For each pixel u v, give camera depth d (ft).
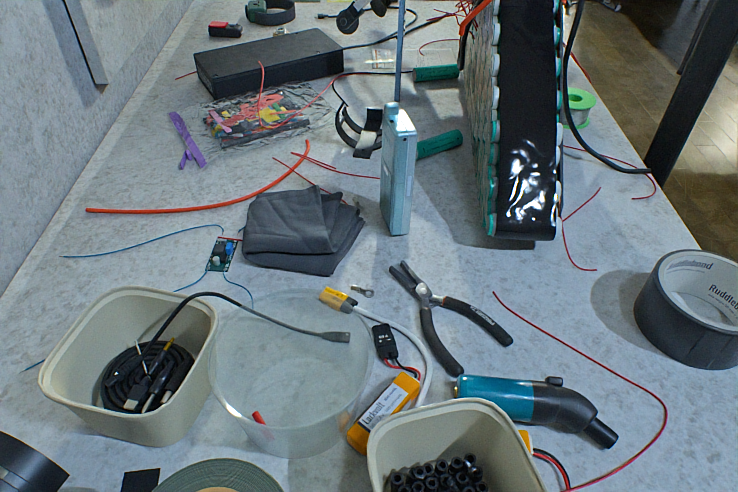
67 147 2.015
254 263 1.728
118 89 2.439
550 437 1.301
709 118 7.139
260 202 1.870
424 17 3.279
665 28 9.388
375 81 2.658
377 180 2.059
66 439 1.290
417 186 2.033
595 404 1.367
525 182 1.694
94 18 2.075
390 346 1.462
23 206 1.753
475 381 1.299
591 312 1.588
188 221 1.876
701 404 1.369
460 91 2.588
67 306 1.592
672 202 5.825
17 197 1.722
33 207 1.806
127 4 2.369
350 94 2.558
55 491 1.194
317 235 1.685
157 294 1.354
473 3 2.445
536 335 1.525
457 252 1.771
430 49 2.937
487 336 1.522
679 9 10.065
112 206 1.934
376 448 1.068
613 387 1.404
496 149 1.753
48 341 1.499
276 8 3.357
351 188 2.021
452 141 2.173
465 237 1.825
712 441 1.297
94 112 2.219
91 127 2.195
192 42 2.986
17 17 1.720
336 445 1.283
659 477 1.232
